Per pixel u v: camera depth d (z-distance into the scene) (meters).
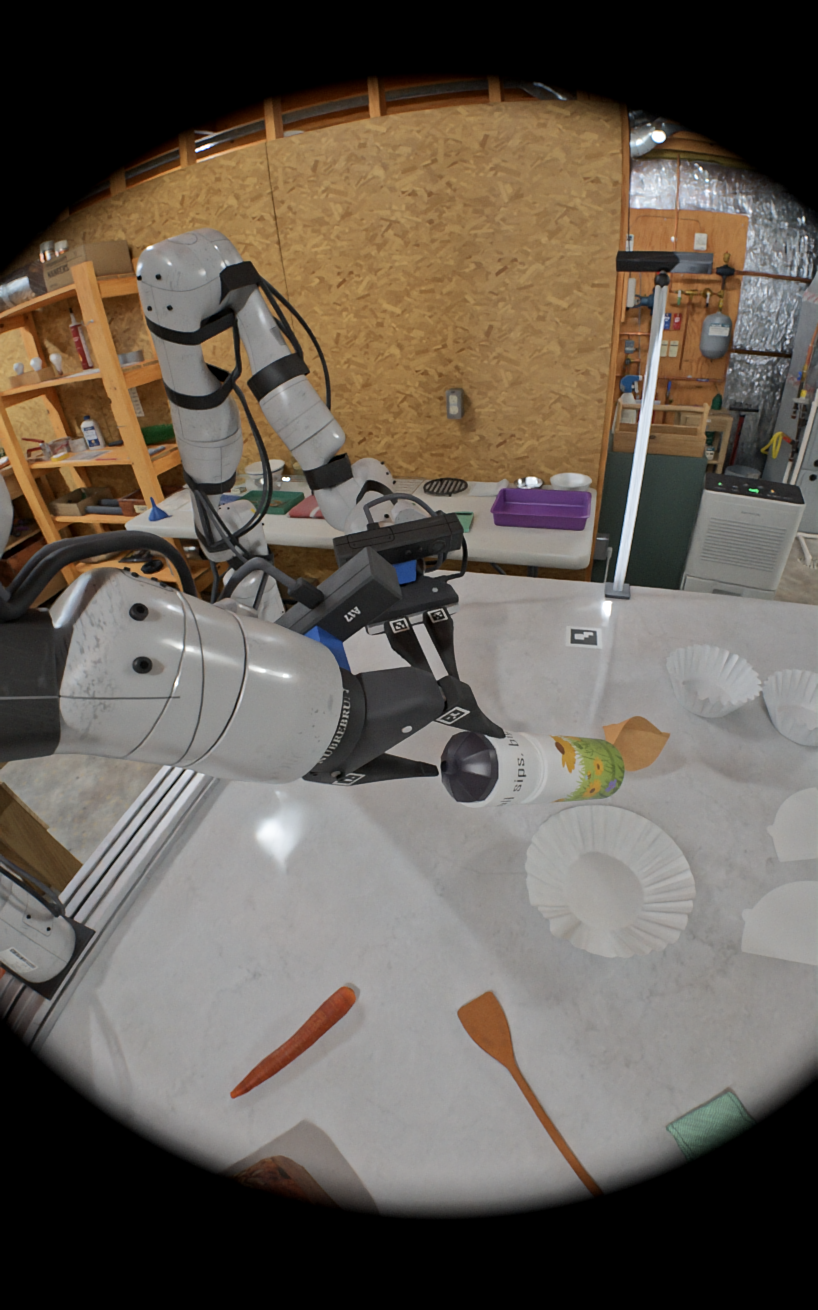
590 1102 0.458
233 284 0.501
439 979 0.574
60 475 2.712
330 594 0.290
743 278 3.073
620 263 0.827
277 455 2.253
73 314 2.067
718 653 0.937
